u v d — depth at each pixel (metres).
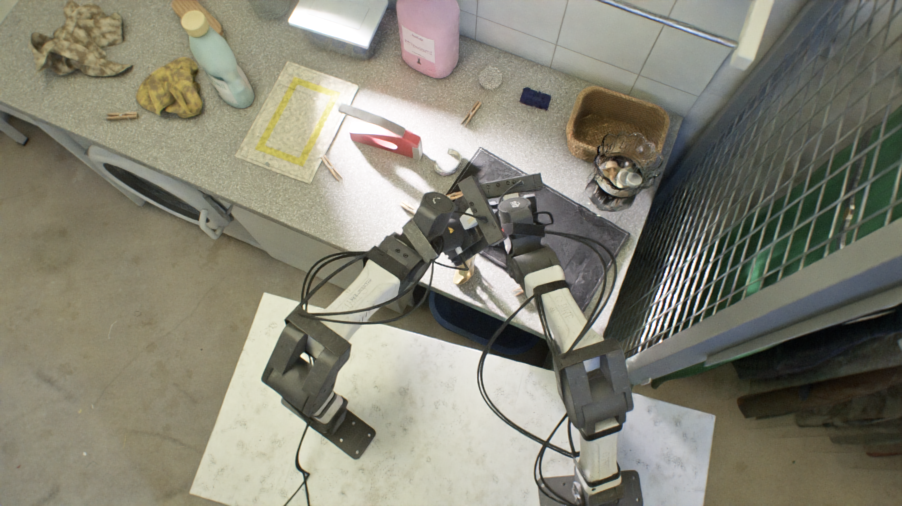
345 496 1.241
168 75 1.496
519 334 2.242
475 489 1.243
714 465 2.122
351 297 0.947
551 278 1.040
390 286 0.984
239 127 1.503
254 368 1.318
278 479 1.252
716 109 1.440
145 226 2.398
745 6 1.144
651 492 1.239
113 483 2.119
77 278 2.338
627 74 1.450
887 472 2.111
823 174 1.222
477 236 1.131
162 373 2.229
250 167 1.471
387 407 1.292
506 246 1.166
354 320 0.928
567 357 0.914
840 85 1.225
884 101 1.216
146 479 2.122
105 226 2.399
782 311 0.686
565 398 0.966
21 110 1.525
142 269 2.346
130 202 2.429
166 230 2.393
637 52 1.370
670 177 1.727
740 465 2.121
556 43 1.456
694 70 1.347
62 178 2.461
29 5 1.614
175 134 1.498
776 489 2.098
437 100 1.521
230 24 1.591
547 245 1.123
